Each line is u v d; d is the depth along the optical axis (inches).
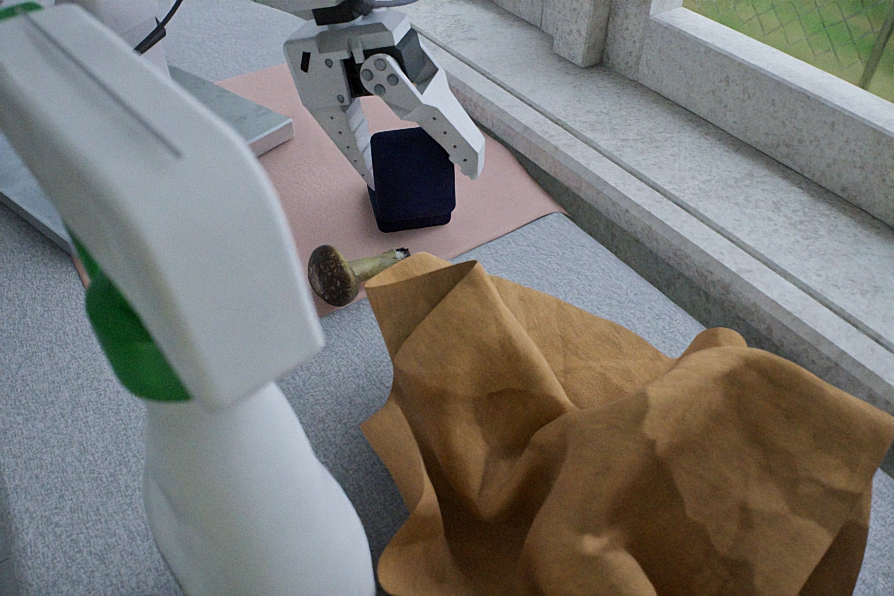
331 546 7.22
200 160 4.13
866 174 16.76
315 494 7.08
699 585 9.52
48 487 12.12
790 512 9.25
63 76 4.64
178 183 4.02
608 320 15.13
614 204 17.78
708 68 19.49
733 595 9.17
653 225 16.93
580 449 9.43
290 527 6.83
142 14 16.96
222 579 6.92
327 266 14.82
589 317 14.88
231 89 22.76
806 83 17.56
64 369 14.08
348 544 7.46
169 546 7.49
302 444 7.04
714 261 15.83
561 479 9.56
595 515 8.97
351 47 14.33
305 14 31.43
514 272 16.56
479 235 17.48
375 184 16.33
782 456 9.62
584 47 22.18
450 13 25.82
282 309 4.56
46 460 12.52
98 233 4.40
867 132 16.34
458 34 24.46
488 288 10.71
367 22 14.16
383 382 14.06
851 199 17.35
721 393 9.84
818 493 9.25
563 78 22.13
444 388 10.70
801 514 9.18
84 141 4.13
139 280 4.13
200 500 6.45
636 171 18.40
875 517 12.05
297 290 4.60
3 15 5.52
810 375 9.93
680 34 19.83
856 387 13.67
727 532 9.51
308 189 18.78
